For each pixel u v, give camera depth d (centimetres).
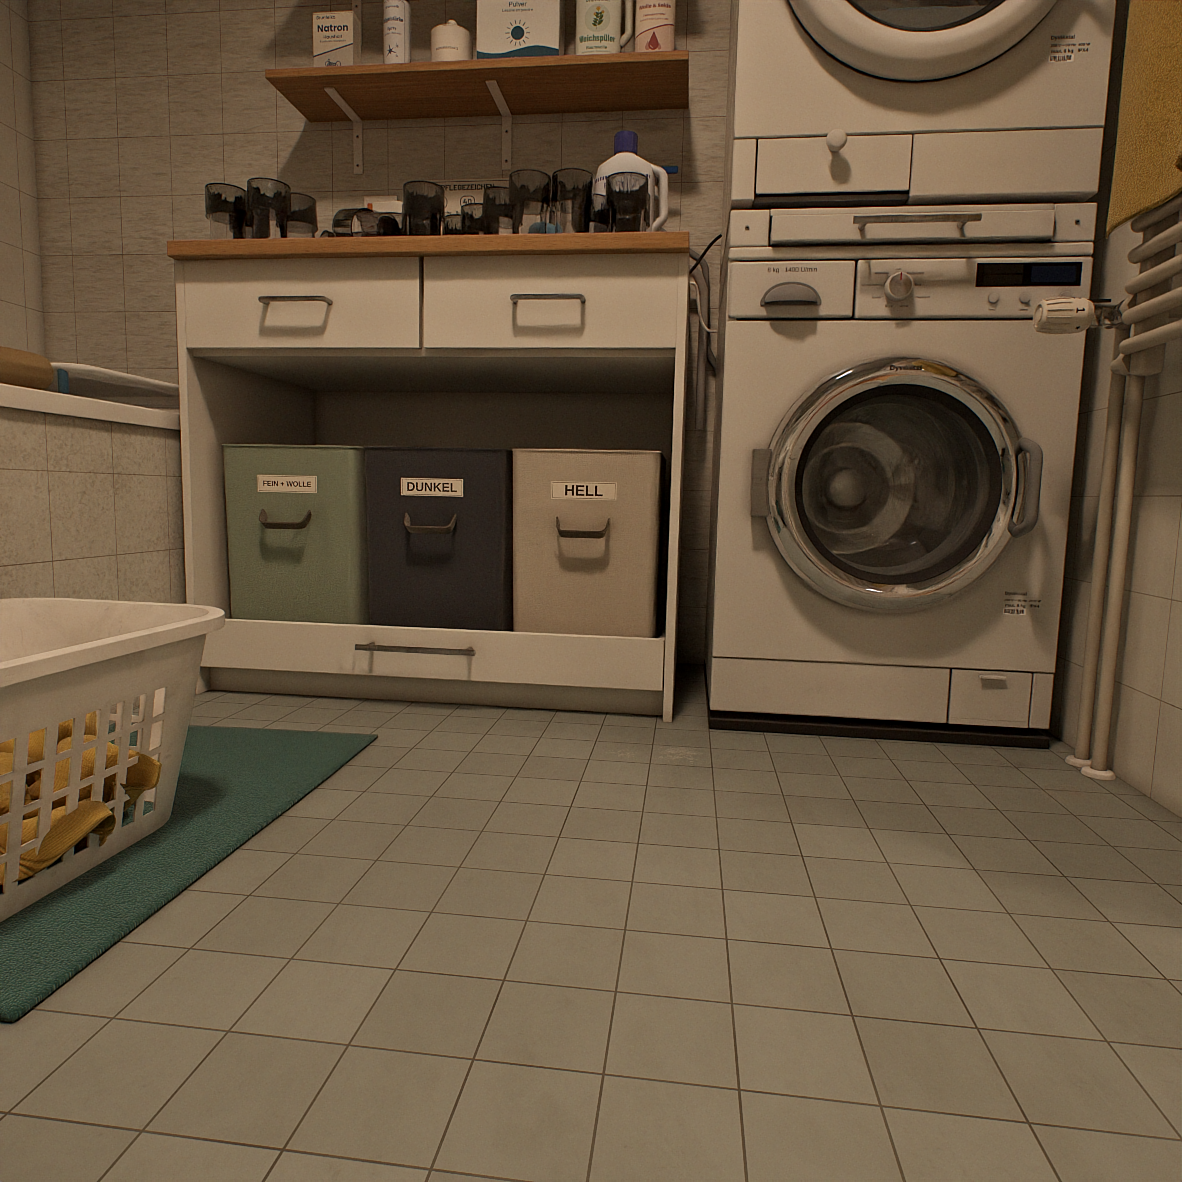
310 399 207.3
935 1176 50.6
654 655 150.7
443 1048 61.2
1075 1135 54.2
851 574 137.7
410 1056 60.3
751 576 143.9
